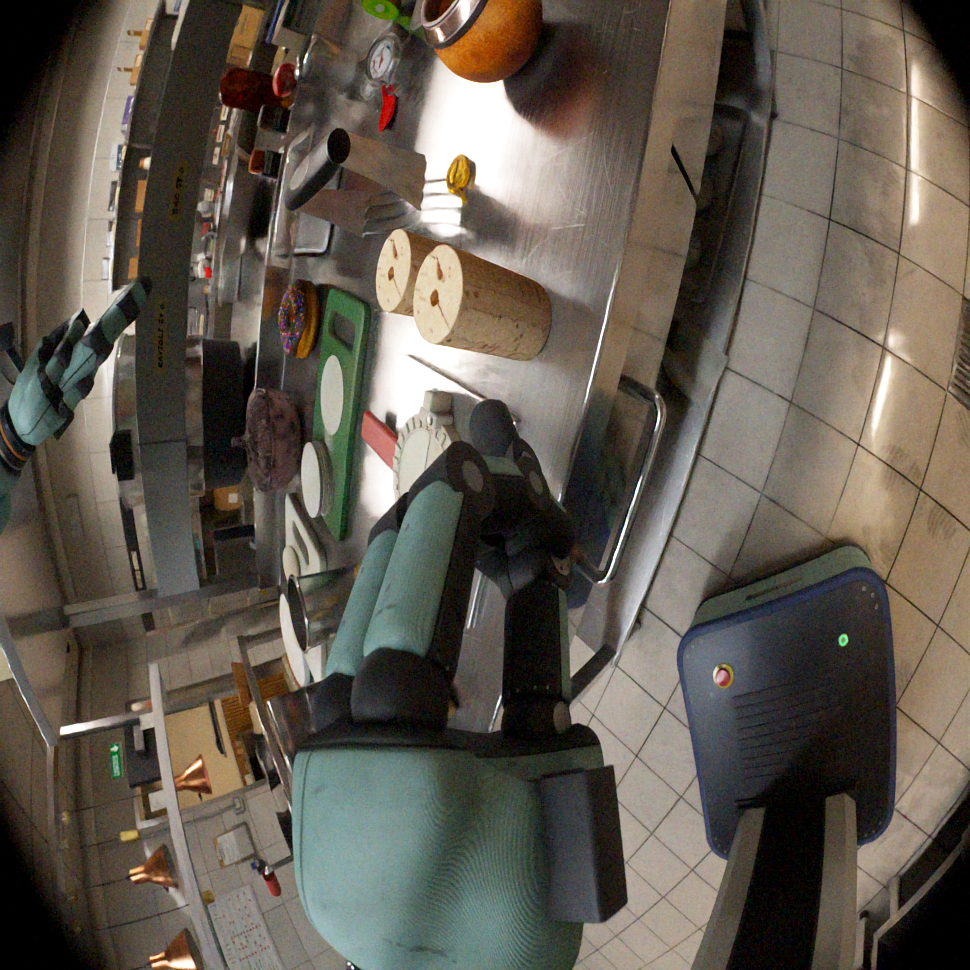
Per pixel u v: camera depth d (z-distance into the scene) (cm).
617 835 7.2
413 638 8.5
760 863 44.3
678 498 78.1
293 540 64.9
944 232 35.1
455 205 29.2
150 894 124.1
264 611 390.1
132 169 161.6
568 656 14.8
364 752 6.7
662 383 76.6
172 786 97.4
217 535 74.2
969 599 36.9
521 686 13.5
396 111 35.2
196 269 203.1
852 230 54.5
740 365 81.0
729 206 60.7
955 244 33.3
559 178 21.9
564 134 21.2
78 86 93.9
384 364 38.7
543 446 24.9
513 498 14.1
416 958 5.5
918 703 45.8
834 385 63.9
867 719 42.6
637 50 16.5
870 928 37.9
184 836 86.0
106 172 145.1
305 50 37.0
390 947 5.3
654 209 20.5
